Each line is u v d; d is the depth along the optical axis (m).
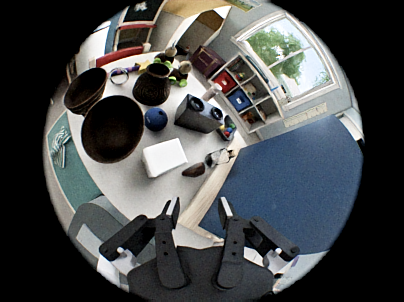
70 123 0.080
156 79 0.191
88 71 0.065
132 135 0.169
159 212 0.187
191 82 0.361
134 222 0.056
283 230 0.083
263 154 0.266
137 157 0.193
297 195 0.108
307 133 0.169
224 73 1.179
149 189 0.191
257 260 0.487
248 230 0.064
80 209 0.122
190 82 0.358
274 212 0.121
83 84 0.075
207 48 1.040
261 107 1.431
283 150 0.212
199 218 0.222
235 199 0.213
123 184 0.159
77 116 0.097
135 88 0.191
